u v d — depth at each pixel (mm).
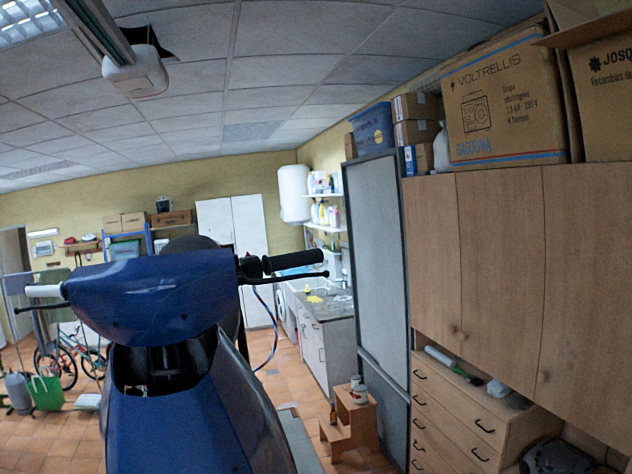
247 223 5650
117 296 568
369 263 2622
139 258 605
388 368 2430
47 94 1571
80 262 5450
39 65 1203
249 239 5678
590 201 833
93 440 2807
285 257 790
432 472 1843
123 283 571
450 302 1617
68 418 3131
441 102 2163
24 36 929
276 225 6238
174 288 592
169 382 647
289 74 2151
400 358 2230
